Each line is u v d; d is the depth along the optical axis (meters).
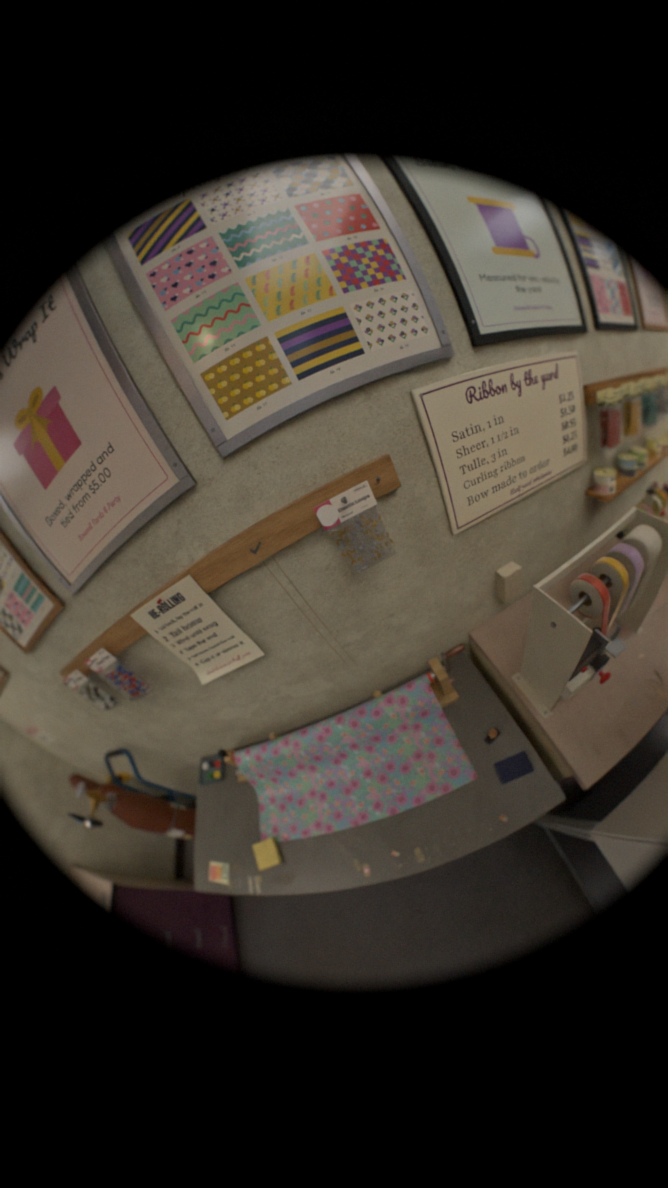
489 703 0.661
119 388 0.251
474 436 0.454
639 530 0.358
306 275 0.241
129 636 0.475
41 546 0.311
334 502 0.434
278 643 0.623
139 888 0.399
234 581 0.504
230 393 0.321
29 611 0.355
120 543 0.376
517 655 0.661
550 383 0.414
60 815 0.494
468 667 0.786
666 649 0.398
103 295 0.151
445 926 0.466
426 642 0.776
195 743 0.810
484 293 0.292
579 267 0.238
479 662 0.829
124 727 0.673
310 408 0.369
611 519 0.758
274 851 0.492
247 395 0.330
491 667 0.716
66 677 0.473
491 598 0.754
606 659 0.384
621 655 0.479
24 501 0.255
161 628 0.487
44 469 0.252
